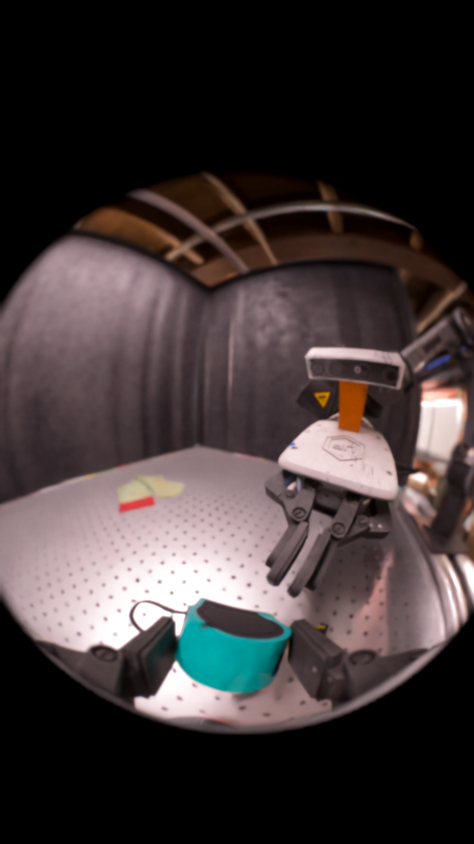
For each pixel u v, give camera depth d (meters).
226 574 0.184
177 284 0.484
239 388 0.718
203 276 0.639
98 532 0.202
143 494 0.351
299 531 0.081
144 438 0.610
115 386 0.447
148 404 0.600
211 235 0.239
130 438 0.551
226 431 0.807
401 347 0.314
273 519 0.317
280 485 0.128
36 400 0.191
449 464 0.128
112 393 0.442
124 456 0.541
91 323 0.271
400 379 0.078
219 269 0.582
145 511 0.301
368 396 0.157
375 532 0.072
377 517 0.079
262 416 0.694
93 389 0.371
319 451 0.120
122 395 0.485
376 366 0.086
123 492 0.339
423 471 2.660
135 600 0.113
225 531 0.276
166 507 0.329
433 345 0.080
